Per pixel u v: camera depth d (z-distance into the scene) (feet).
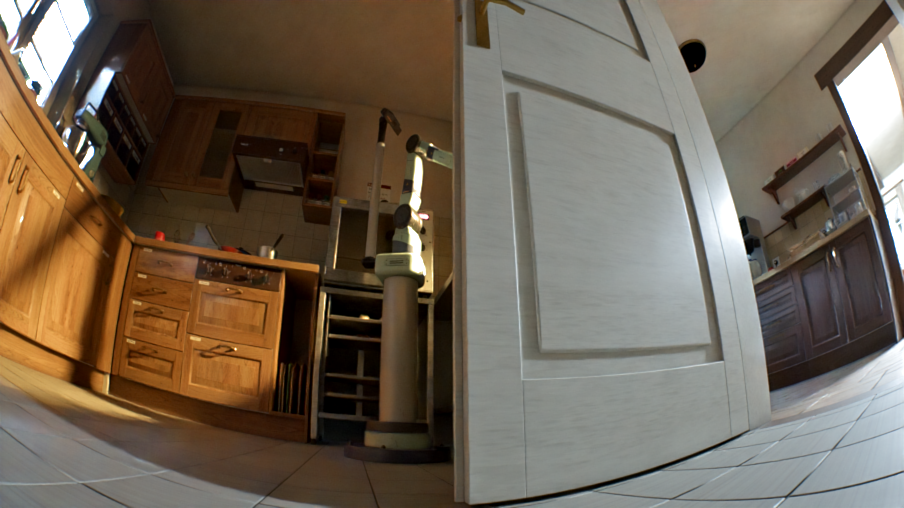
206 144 8.006
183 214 8.220
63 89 4.323
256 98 10.128
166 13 7.143
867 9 5.238
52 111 4.094
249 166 8.300
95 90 4.950
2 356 1.888
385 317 5.404
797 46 7.930
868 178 6.022
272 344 6.369
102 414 2.326
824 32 7.107
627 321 2.609
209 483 1.541
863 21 5.506
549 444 2.087
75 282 3.843
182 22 7.553
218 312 6.185
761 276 8.544
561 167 2.923
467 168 2.600
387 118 6.702
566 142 3.048
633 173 3.211
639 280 2.786
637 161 3.296
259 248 7.220
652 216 3.100
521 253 2.544
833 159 7.334
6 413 0.663
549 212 2.721
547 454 2.060
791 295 7.525
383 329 5.372
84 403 2.409
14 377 1.433
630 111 3.523
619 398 2.341
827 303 6.311
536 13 3.617
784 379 7.466
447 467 3.955
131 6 5.925
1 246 1.943
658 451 2.284
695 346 2.784
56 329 3.247
